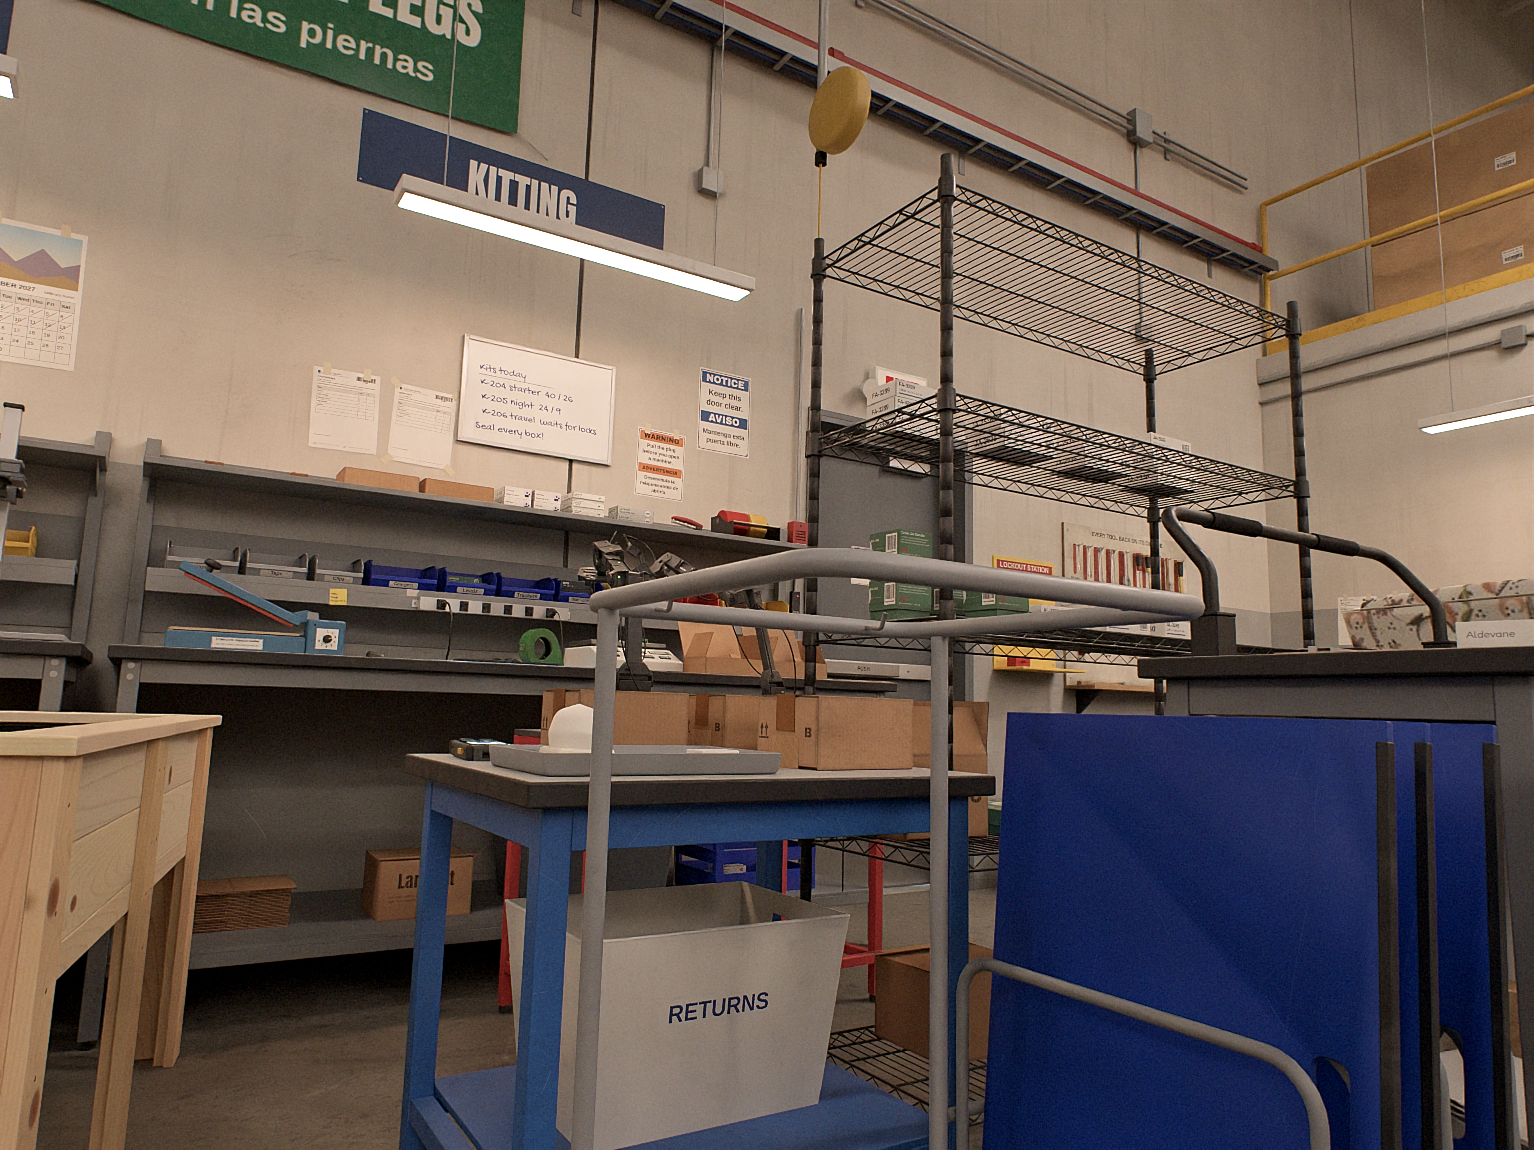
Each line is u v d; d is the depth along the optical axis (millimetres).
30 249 2948
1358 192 7385
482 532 3586
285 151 3363
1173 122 6194
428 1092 1575
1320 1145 891
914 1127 1477
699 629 3495
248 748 3116
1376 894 942
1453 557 5354
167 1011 2183
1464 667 1196
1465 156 5874
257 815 3110
